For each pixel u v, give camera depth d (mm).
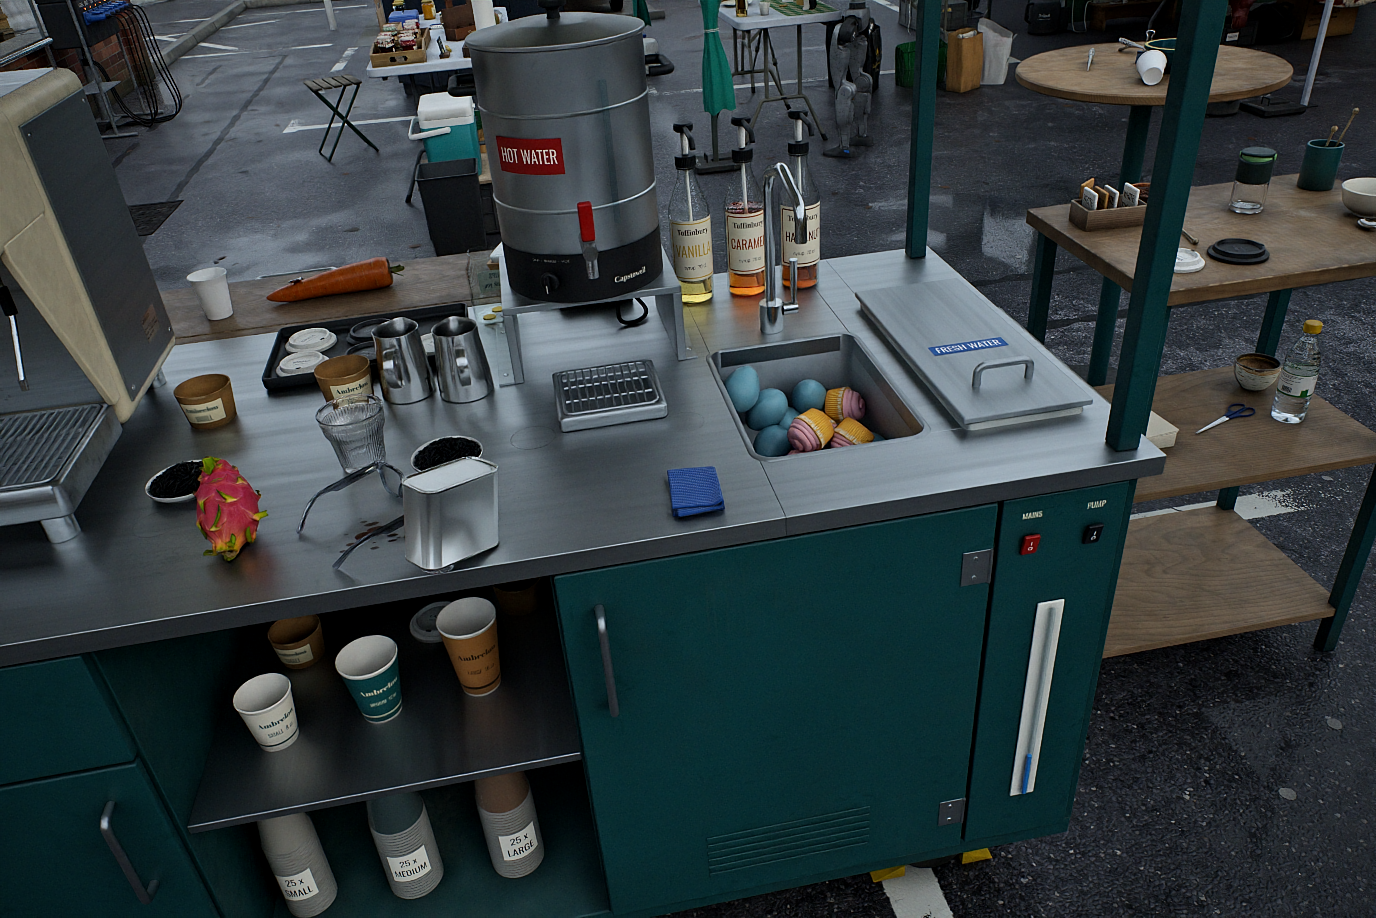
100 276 1436
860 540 1295
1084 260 1869
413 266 2108
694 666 1356
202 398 1521
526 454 1424
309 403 1603
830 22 7050
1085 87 2569
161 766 1329
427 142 4842
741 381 1577
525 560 1215
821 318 1744
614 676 1339
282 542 1281
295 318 1906
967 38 6735
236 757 1478
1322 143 2026
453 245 4733
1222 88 2463
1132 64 2748
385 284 1990
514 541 1248
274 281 2088
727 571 1282
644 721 1391
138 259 1582
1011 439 1369
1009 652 1455
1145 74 2531
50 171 1336
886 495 1277
